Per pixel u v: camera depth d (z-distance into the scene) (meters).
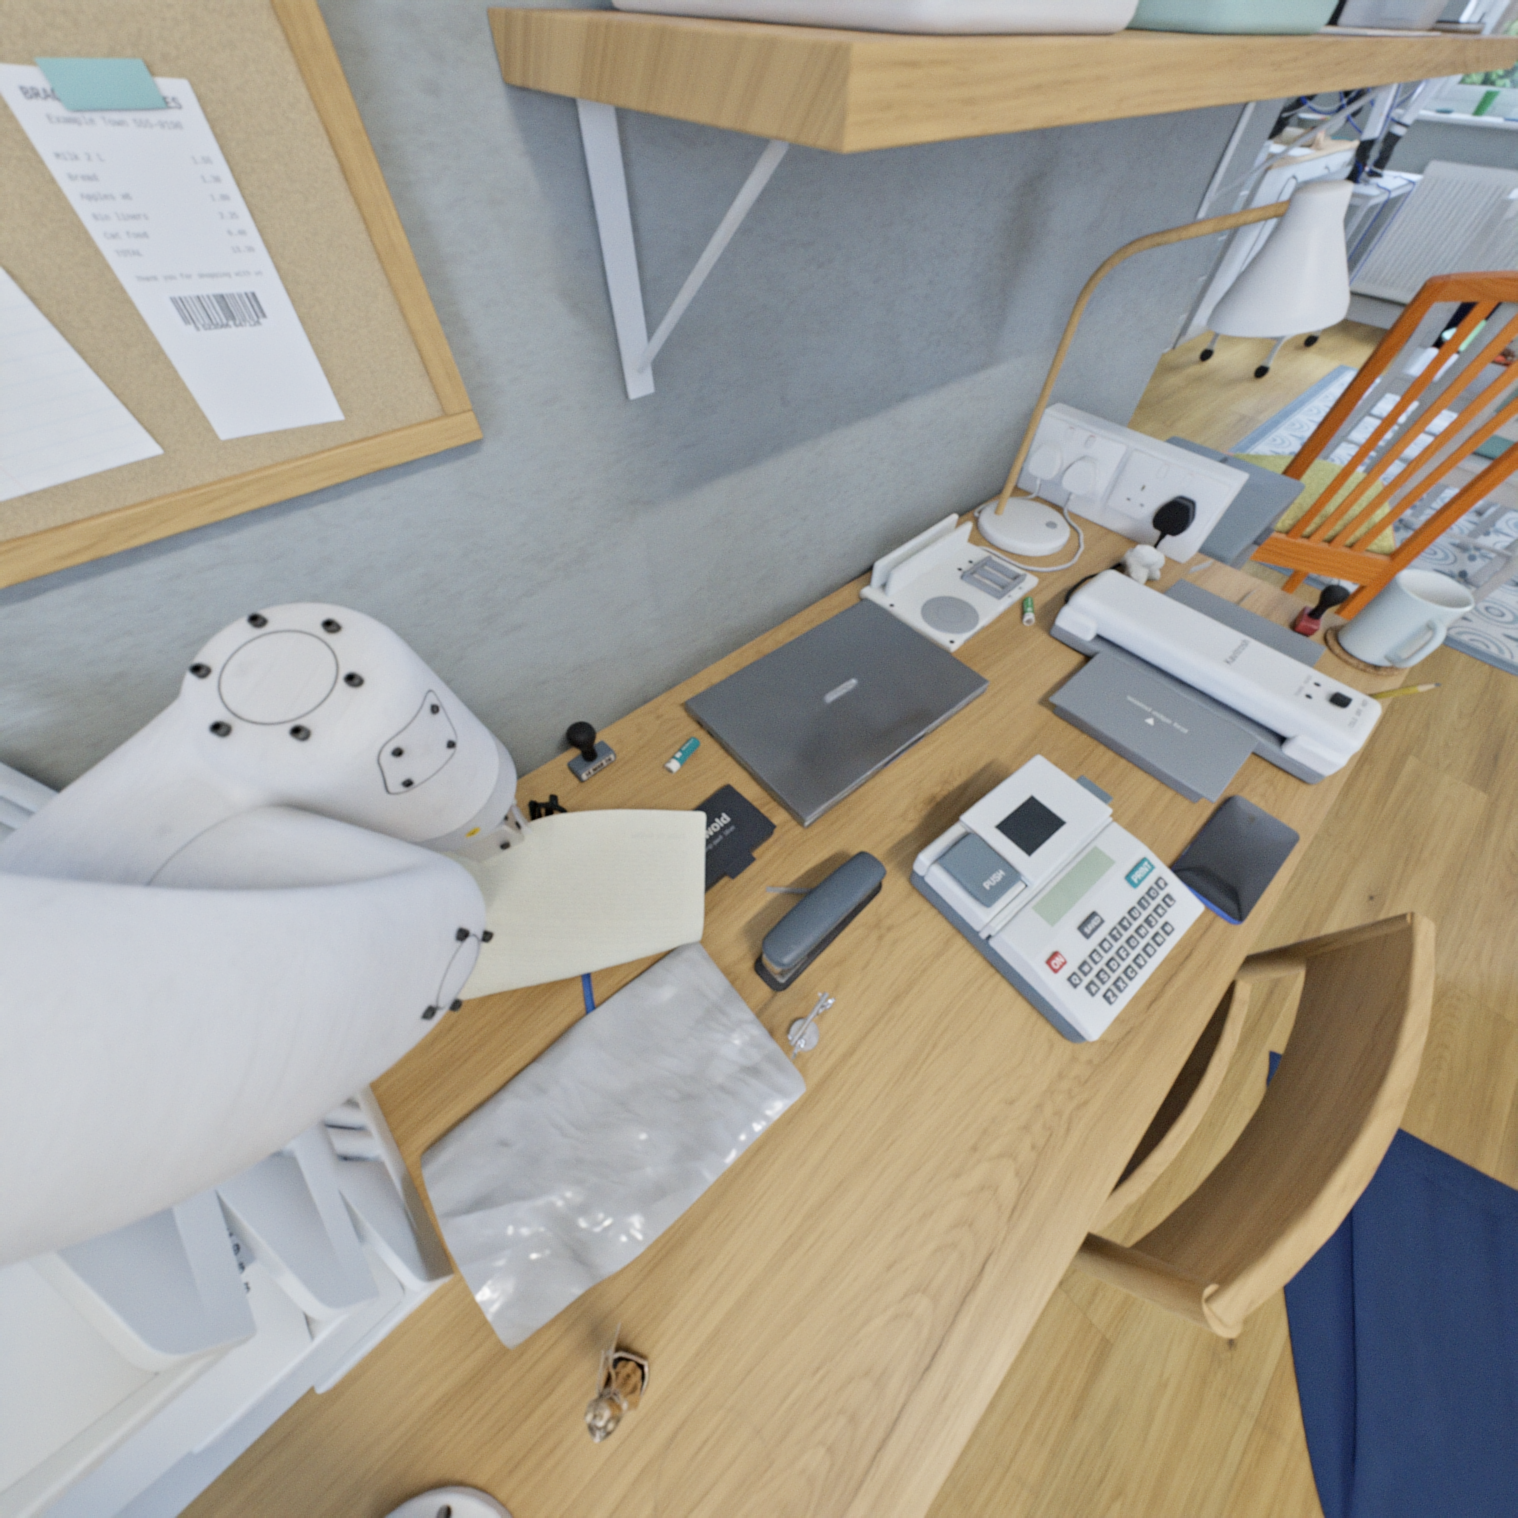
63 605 0.316
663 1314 0.368
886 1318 0.370
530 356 0.397
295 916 0.131
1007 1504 0.798
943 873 0.495
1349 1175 0.368
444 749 0.236
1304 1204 0.363
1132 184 0.749
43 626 0.316
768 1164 0.416
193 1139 0.116
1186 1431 0.843
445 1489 0.320
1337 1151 0.383
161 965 0.109
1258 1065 1.139
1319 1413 0.851
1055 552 0.890
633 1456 0.332
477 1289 0.348
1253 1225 0.372
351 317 0.316
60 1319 0.218
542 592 0.517
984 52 0.215
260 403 0.312
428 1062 0.449
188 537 0.334
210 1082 0.115
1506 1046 1.173
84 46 0.221
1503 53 0.658
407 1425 0.337
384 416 0.353
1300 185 2.787
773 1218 0.398
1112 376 1.066
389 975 0.158
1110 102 0.276
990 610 0.776
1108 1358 0.887
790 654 0.705
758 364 0.527
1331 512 1.458
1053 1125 0.436
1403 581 0.723
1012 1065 0.459
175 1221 0.229
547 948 0.461
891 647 0.717
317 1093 0.144
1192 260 1.001
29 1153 0.095
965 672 0.694
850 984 0.493
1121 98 0.279
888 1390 0.351
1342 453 2.738
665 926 0.482
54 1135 0.097
